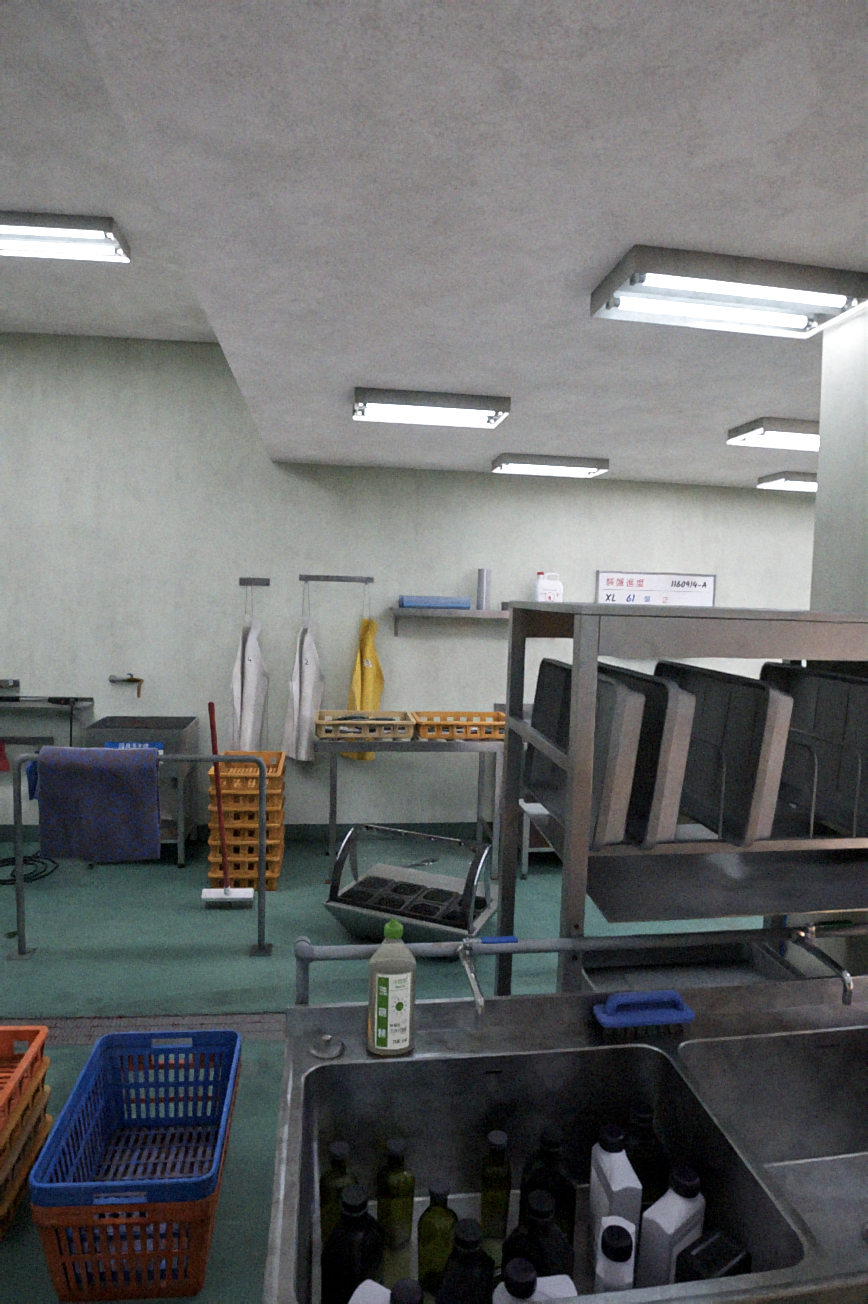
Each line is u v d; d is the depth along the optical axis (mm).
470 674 5142
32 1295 1694
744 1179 1108
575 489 5143
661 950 2014
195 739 4782
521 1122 1391
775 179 1397
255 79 1164
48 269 3637
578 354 2504
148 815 3341
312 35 1063
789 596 5416
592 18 1013
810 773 1965
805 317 1991
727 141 1285
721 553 5320
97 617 4789
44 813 3285
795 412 3142
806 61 1072
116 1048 2220
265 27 1048
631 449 4080
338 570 4971
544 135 1295
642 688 1786
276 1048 2743
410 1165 1365
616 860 1652
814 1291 885
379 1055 1365
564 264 1818
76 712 4710
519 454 4317
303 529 4921
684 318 2025
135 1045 2228
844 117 1197
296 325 2305
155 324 4418
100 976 3200
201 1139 2181
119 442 4726
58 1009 2928
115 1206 1640
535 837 4681
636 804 1736
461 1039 1424
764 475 4741
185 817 4923
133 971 3257
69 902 3940
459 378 2837
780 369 2569
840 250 1670
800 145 1283
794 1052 1464
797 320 1986
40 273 3685
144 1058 2227
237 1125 2325
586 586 5205
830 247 1659
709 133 1265
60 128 2470
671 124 1246
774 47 1048
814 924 1479
